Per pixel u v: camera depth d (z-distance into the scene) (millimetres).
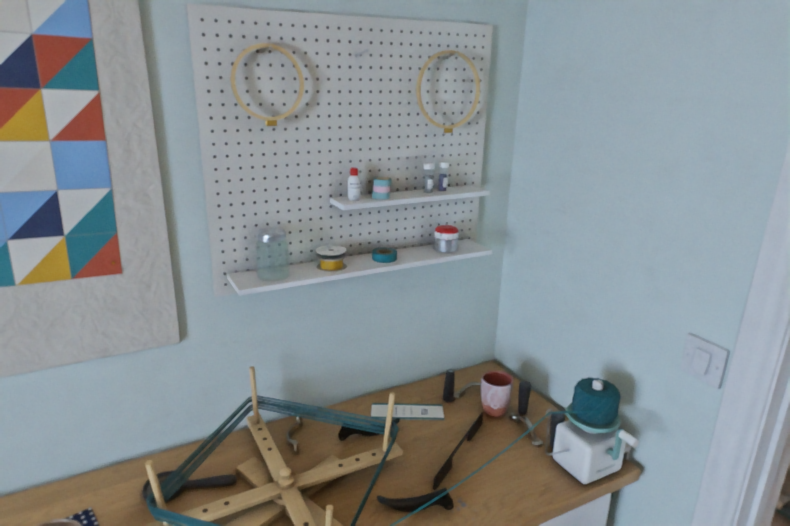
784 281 975
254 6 1132
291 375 1441
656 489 1291
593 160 1316
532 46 1440
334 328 1459
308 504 1135
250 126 1181
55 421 1199
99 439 1256
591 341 1401
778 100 954
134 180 1112
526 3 1432
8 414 1151
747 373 1047
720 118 1043
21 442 1180
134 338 1208
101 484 1204
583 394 1209
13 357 1109
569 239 1418
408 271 1516
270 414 1447
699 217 1105
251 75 1151
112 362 1216
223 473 1241
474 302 1666
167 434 1329
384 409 1478
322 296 1412
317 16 1177
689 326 1157
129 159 1096
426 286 1561
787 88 940
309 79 1209
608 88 1251
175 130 1133
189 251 1220
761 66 970
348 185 1284
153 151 1112
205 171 1166
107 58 1029
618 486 1262
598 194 1316
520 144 1530
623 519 1393
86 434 1239
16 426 1166
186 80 1115
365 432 1366
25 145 1010
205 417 1362
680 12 1083
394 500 1149
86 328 1156
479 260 1624
